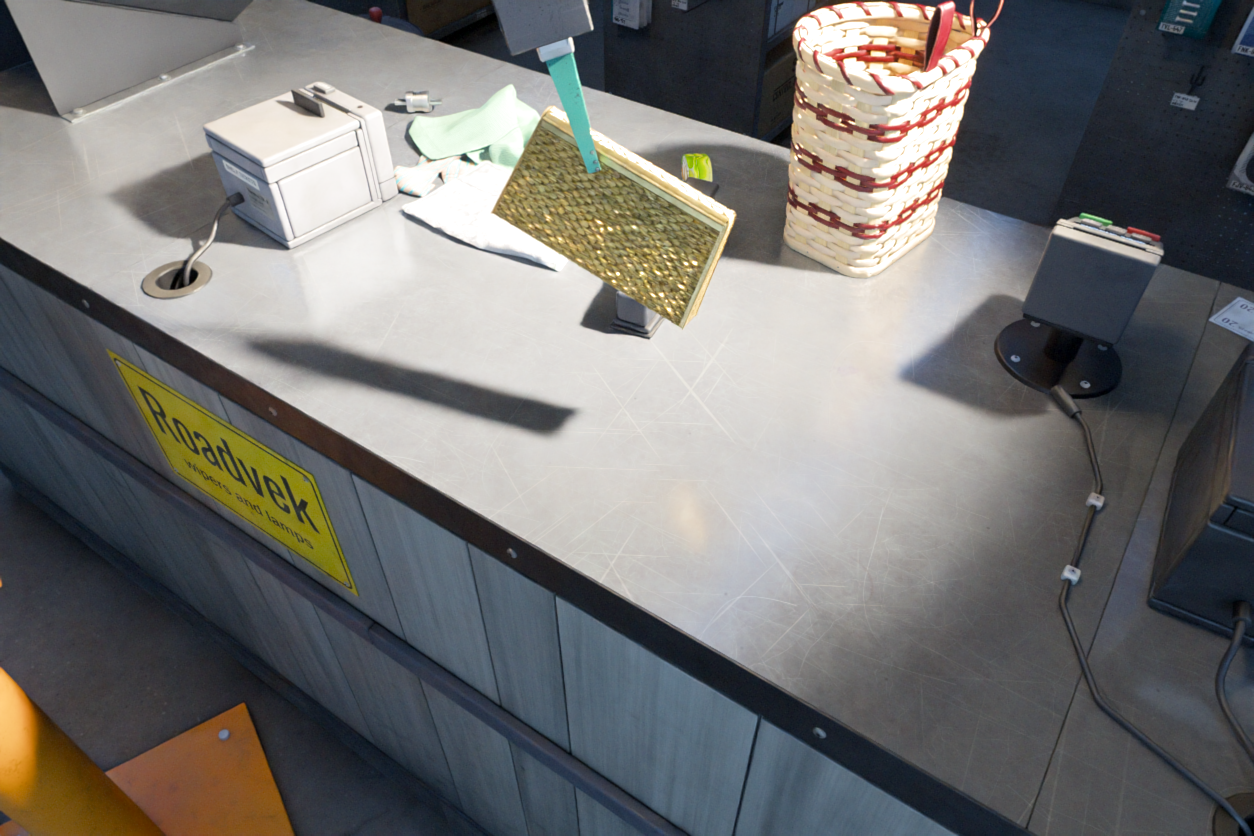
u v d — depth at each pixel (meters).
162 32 1.329
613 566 0.714
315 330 0.925
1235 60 2.128
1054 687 0.640
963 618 0.680
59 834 1.216
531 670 0.896
